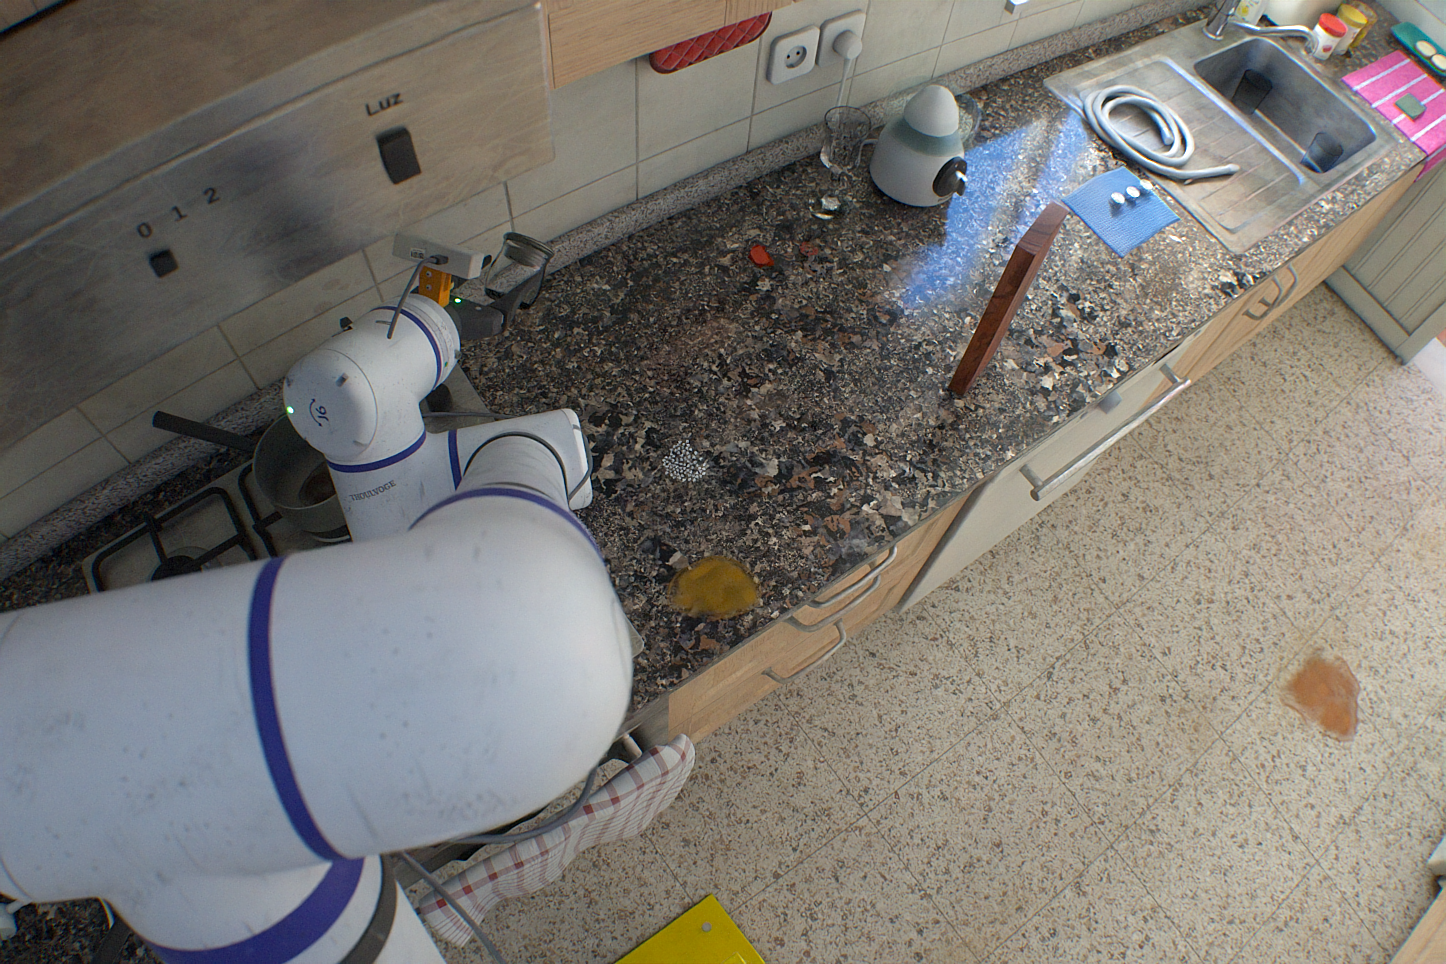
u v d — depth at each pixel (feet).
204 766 0.883
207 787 0.885
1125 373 4.374
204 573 1.035
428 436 2.804
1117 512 7.428
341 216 1.445
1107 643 6.894
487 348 4.117
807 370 4.204
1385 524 7.642
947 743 6.451
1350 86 5.907
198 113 1.120
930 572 5.795
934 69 4.976
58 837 0.855
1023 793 6.321
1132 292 4.627
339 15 1.215
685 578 3.702
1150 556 7.269
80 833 0.861
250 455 3.774
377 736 0.918
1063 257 4.686
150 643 0.916
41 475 3.220
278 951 1.073
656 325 4.247
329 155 1.332
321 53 1.179
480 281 4.084
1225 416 7.999
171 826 0.886
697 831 6.039
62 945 2.779
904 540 4.709
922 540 5.098
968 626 6.870
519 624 0.993
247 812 0.903
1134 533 7.353
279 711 0.903
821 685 6.575
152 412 3.415
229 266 1.367
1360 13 5.878
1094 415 5.092
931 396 4.200
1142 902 6.004
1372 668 6.967
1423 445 8.125
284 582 0.987
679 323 4.263
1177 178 5.123
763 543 3.801
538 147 1.611
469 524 1.124
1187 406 8.003
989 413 4.188
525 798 1.016
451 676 0.943
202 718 0.887
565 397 4.033
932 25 4.611
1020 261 3.389
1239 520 7.507
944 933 5.841
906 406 4.163
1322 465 7.867
